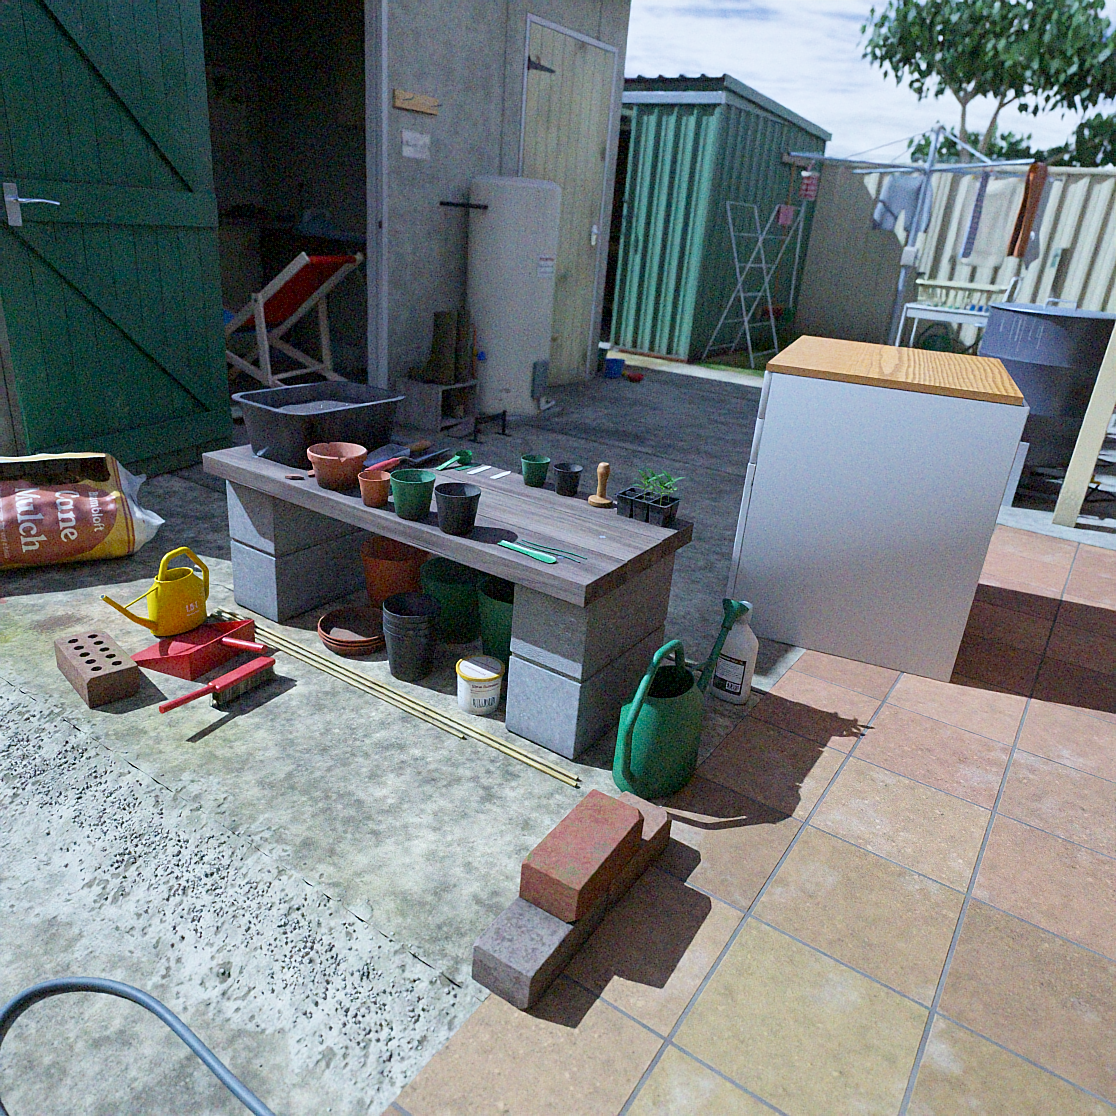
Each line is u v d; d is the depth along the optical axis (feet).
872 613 7.683
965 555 7.229
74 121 9.087
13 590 7.864
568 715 5.966
